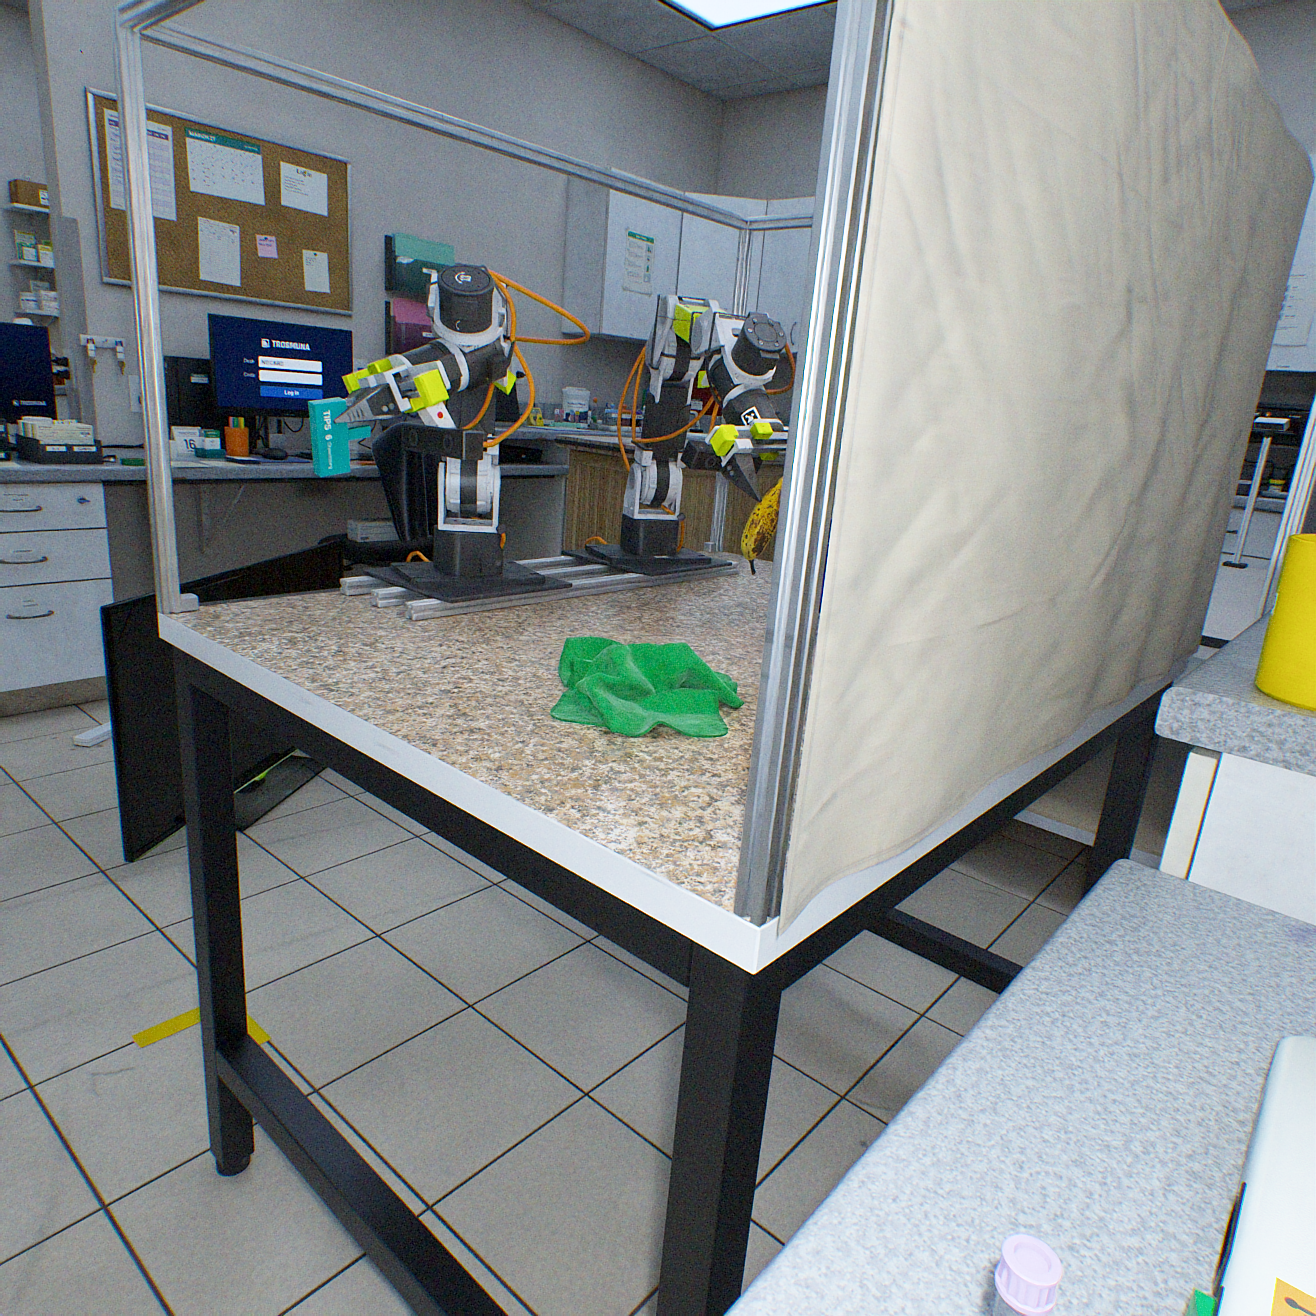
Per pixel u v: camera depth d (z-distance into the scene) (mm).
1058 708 824
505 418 3945
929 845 684
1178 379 870
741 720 847
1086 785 2292
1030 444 606
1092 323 649
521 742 751
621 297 4504
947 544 558
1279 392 3675
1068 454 685
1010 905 2135
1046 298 570
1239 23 3568
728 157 5168
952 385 518
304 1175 1050
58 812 2202
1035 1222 361
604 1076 1496
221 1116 1218
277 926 1825
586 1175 1304
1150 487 894
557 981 1726
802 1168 1347
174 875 1975
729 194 5203
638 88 4642
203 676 1014
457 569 1198
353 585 1196
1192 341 874
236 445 3253
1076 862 2378
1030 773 837
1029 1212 366
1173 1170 393
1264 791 646
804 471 451
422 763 721
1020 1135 405
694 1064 581
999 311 534
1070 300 597
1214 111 742
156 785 1976
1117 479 788
